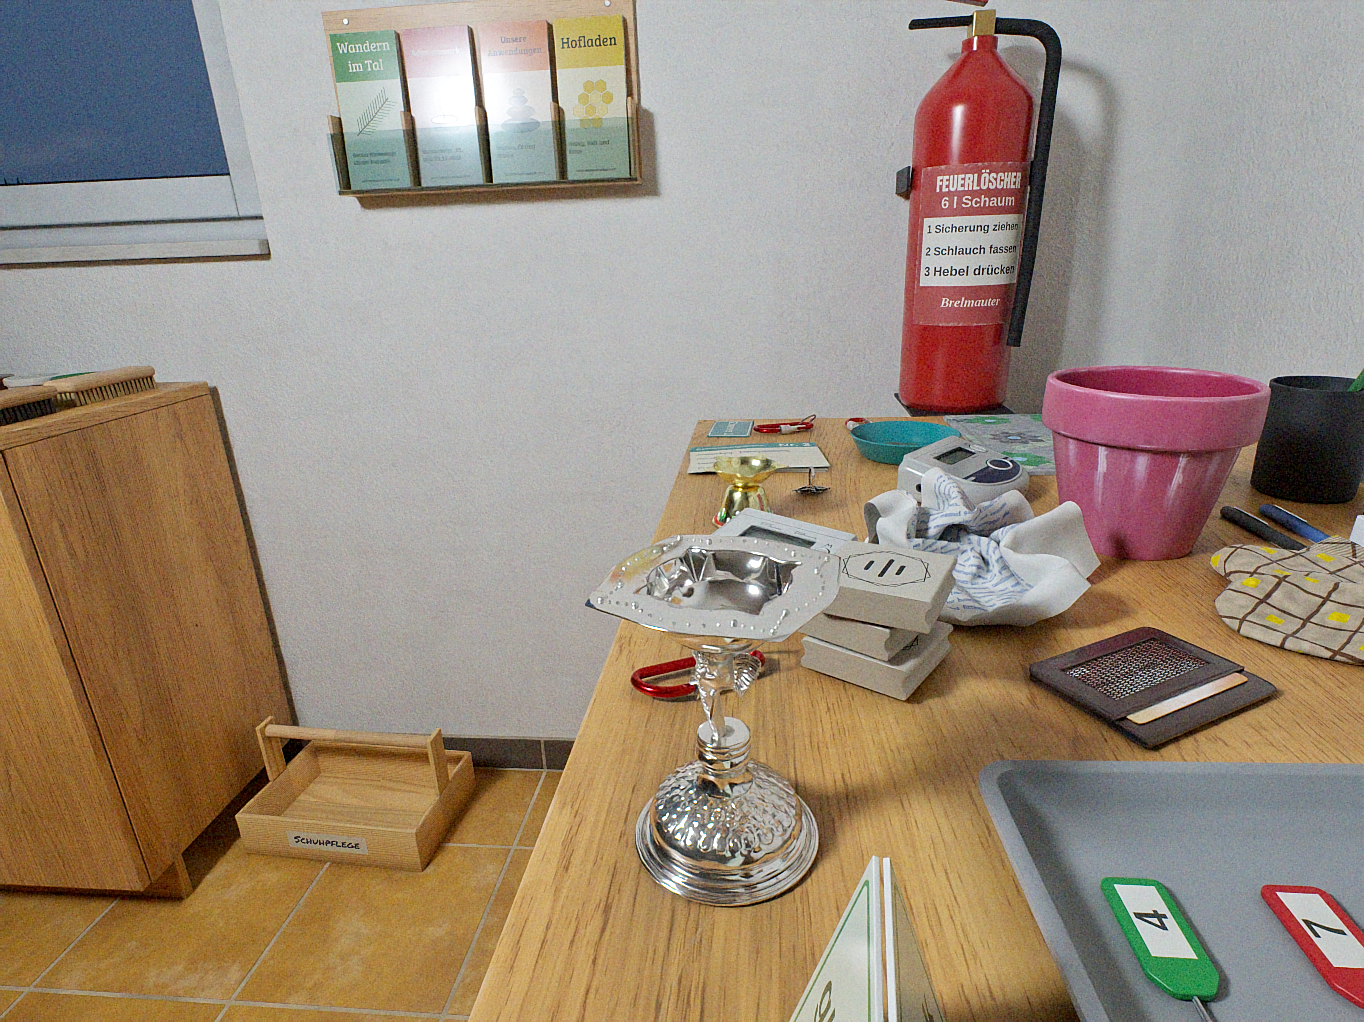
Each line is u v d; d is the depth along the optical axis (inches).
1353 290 29.73
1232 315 37.42
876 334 47.54
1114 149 42.93
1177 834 12.14
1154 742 14.20
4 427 39.26
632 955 10.56
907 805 13.14
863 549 17.31
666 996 9.97
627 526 53.54
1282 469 26.59
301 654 59.88
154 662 47.52
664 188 45.87
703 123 44.48
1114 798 12.50
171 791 48.87
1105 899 11.02
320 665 60.06
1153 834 12.16
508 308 49.20
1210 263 39.27
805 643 17.00
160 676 47.98
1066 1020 9.48
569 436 51.71
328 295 50.05
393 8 43.75
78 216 53.79
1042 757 14.20
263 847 53.29
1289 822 12.21
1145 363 45.98
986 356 41.41
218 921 48.40
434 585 56.64
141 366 49.02
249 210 52.50
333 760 60.65
